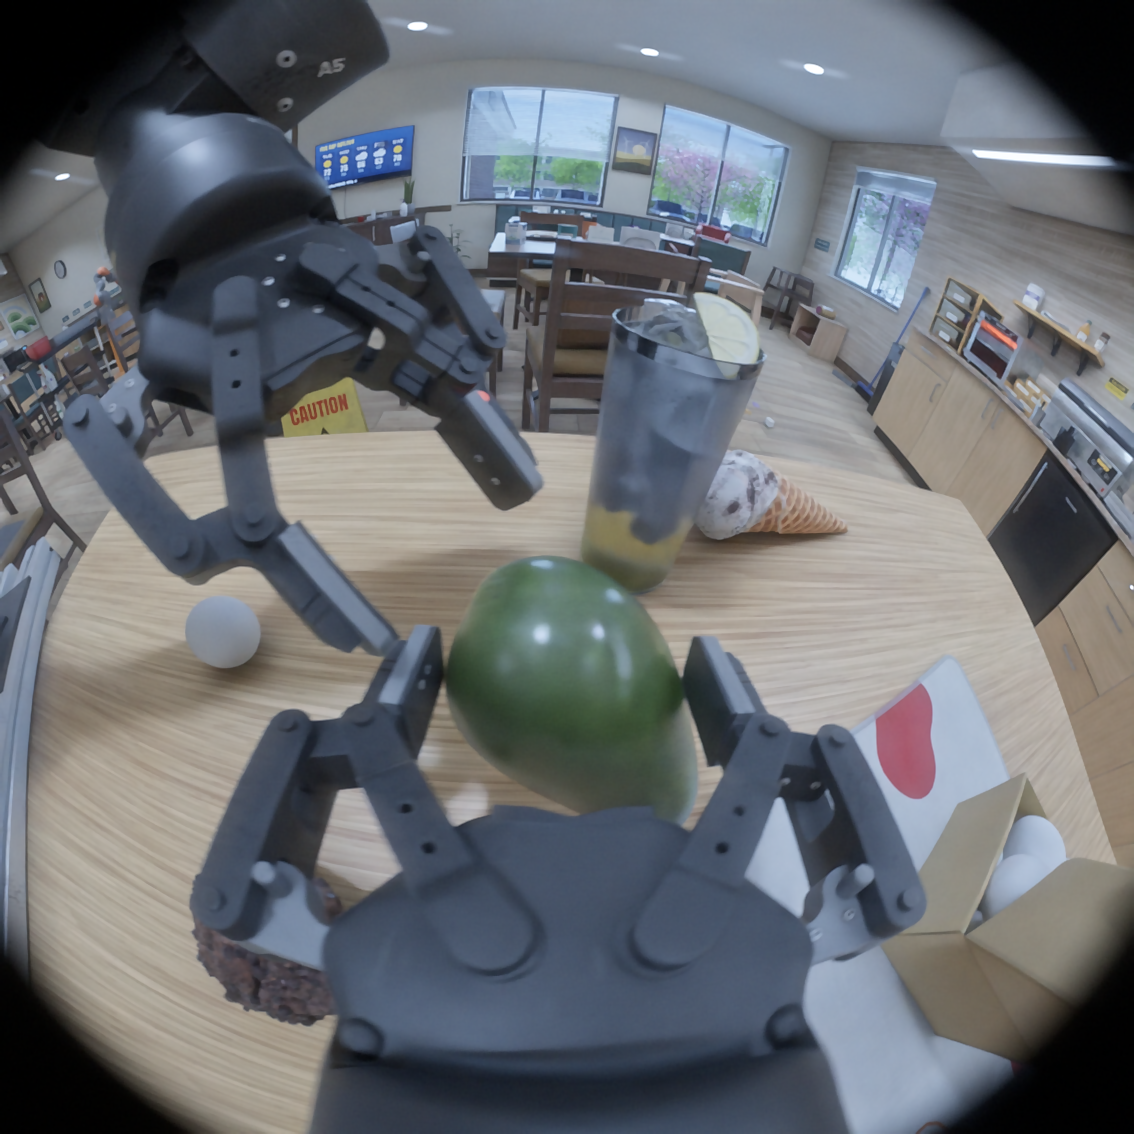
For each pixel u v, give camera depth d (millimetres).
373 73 1518
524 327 2610
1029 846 82
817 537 332
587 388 1221
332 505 298
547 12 875
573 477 344
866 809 61
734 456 284
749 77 1360
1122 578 496
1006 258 970
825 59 728
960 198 1071
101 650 175
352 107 1804
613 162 2734
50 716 121
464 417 118
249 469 72
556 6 803
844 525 330
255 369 69
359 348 98
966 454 1472
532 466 126
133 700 164
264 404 81
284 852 56
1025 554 1087
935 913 92
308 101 53
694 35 952
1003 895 62
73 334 1327
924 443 1804
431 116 2135
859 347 2932
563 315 998
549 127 2406
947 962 66
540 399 1211
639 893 53
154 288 50
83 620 183
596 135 2486
